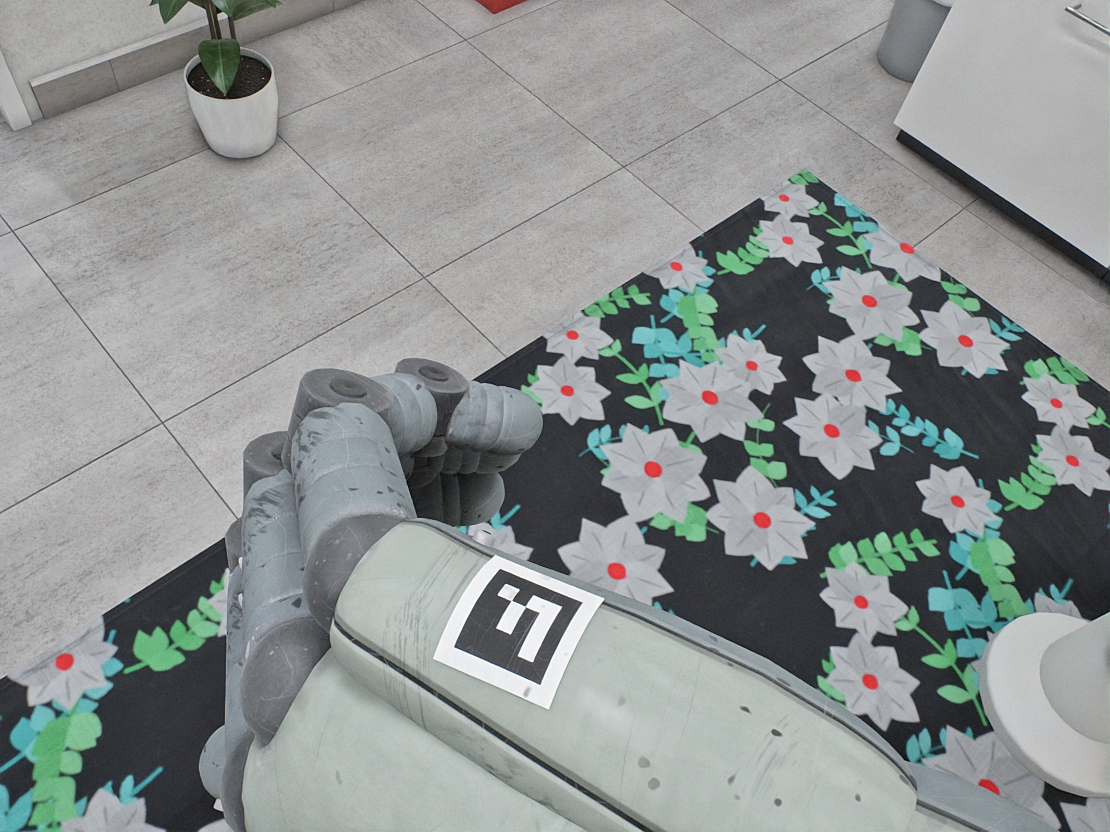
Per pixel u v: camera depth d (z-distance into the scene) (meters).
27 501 1.568
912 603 0.633
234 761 0.125
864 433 0.711
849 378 0.741
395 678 0.098
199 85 1.978
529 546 0.626
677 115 2.346
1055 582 0.655
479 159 2.173
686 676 0.092
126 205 1.971
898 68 2.519
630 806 0.089
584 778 0.090
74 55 2.048
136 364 1.747
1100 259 2.076
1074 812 0.565
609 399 0.703
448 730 0.097
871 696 0.593
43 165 2.010
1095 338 2.060
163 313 1.821
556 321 1.919
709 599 0.619
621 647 0.094
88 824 0.504
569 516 0.643
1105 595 0.653
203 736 0.535
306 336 1.827
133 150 2.066
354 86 2.274
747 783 0.086
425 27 2.440
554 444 0.675
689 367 0.729
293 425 0.137
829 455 0.696
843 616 0.622
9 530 1.535
